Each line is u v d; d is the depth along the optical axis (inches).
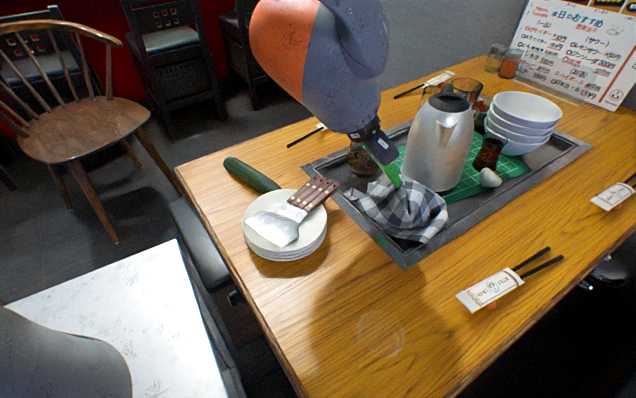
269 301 22.31
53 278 56.14
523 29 42.79
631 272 45.84
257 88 103.68
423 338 20.33
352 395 18.22
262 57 16.37
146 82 85.35
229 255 25.07
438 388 18.37
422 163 27.74
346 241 25.76
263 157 33.56
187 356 19.60
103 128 55.36
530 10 41.52
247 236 23.95
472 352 19.69
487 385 43.15
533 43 42.34
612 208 27.14
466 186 30.53
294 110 93.67
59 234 63.04
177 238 61.71
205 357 19.54
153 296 22.44
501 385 43.11
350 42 14.51
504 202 28.19
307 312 21.70
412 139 27.76
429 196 26.57
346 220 27.30
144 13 66.90
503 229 26.26
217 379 18.68
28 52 57.02
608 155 32.55
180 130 87.67
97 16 76.39
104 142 52.27
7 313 13.58
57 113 59.80
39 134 54.84
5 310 13.81
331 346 20.12
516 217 27.12
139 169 76.43
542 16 40.68
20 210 67.84
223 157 33.71
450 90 27.08
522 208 27.81
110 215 66.27
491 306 21.10
